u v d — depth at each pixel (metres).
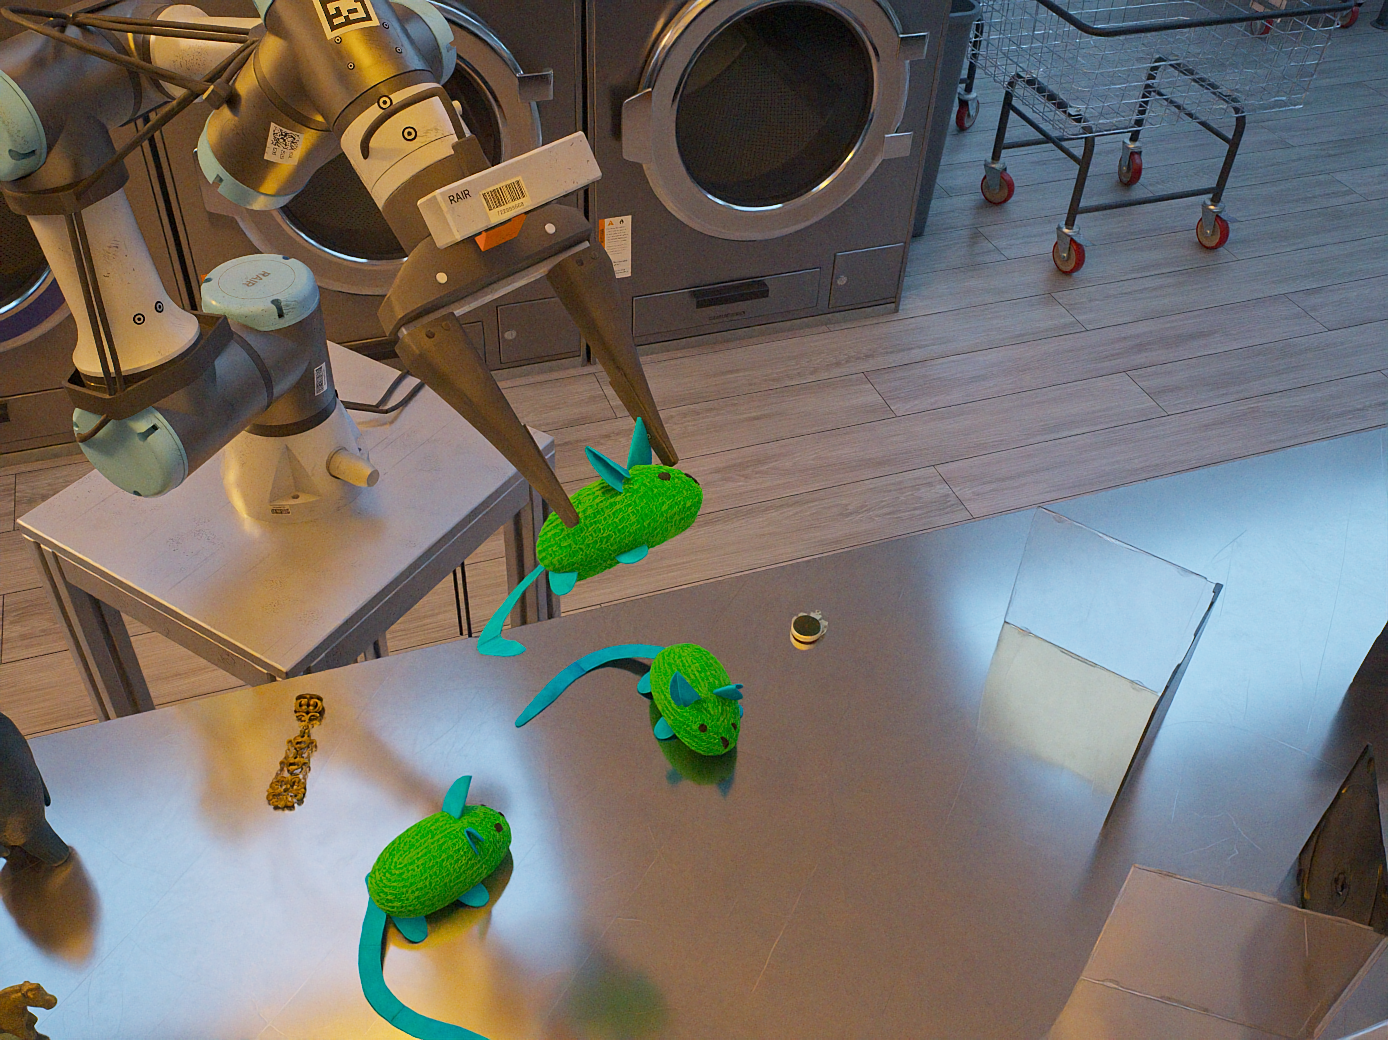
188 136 2.338
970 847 0.886
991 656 1.020
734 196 2.944
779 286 3.031
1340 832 0.826
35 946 0.801
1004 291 3.321
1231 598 1.082
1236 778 0.941
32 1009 0.771
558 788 0.907
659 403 2.896
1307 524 1.158
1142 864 0.882
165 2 0.890
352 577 1.075
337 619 1.039
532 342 2.888
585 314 0.708
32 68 0.805
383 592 1.073
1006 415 2.922
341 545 1.103
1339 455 1.236
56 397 2.569
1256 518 1.161
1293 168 3.933
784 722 0.961
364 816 0.883
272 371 1.015
